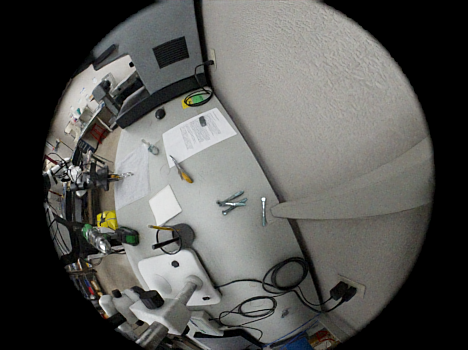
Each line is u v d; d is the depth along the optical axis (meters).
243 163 0.394
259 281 0.266
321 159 0.166
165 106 0.514
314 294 0.226
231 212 0.345
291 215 0.208
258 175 0.382
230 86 0.366
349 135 0.095
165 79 0.365
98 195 1.137
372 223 0.079
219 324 0.183
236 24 0.092
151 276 0.223
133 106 0.390
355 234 0.115
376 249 0.060
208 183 0.372
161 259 0.254
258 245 0.313
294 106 0.166
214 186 0.369
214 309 0.221
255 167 0.390
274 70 0.147
